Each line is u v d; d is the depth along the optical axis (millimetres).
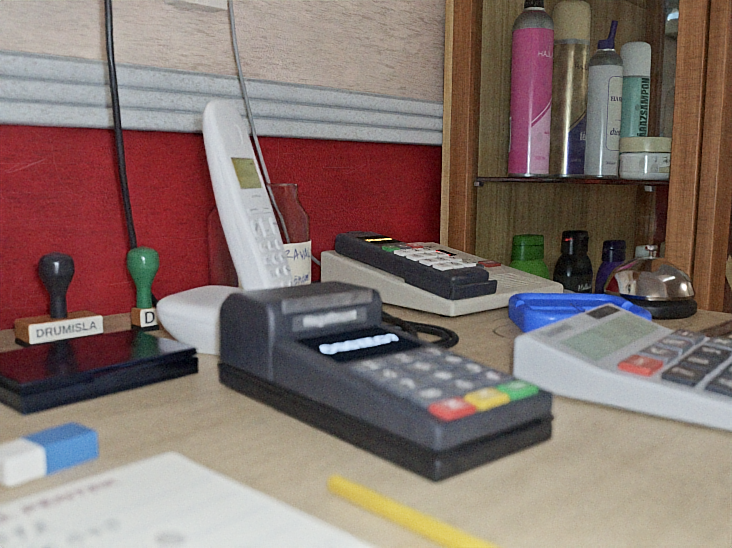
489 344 525
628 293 630
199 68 676
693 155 703
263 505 246
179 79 649
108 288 634
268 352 370
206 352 485
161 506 244
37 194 581
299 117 757
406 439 293
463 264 645
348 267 699
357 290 409
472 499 274
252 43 717
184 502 248
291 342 366
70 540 220
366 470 300
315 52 777
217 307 482
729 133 702
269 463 306
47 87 565
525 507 267
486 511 264
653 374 380
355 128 817
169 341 450
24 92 553
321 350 356
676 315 618
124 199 534
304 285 424
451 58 896
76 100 585
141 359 408
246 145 508
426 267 633
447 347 506
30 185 576
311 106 770
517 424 311
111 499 248
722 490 281
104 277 631
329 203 816
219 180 478
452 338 520
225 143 481
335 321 392
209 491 257
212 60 686
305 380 345
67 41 584
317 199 802
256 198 498
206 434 339
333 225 824
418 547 238
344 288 415
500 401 307
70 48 587
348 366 338
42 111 565
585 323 450
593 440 336
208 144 478
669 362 401
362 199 853
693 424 358
